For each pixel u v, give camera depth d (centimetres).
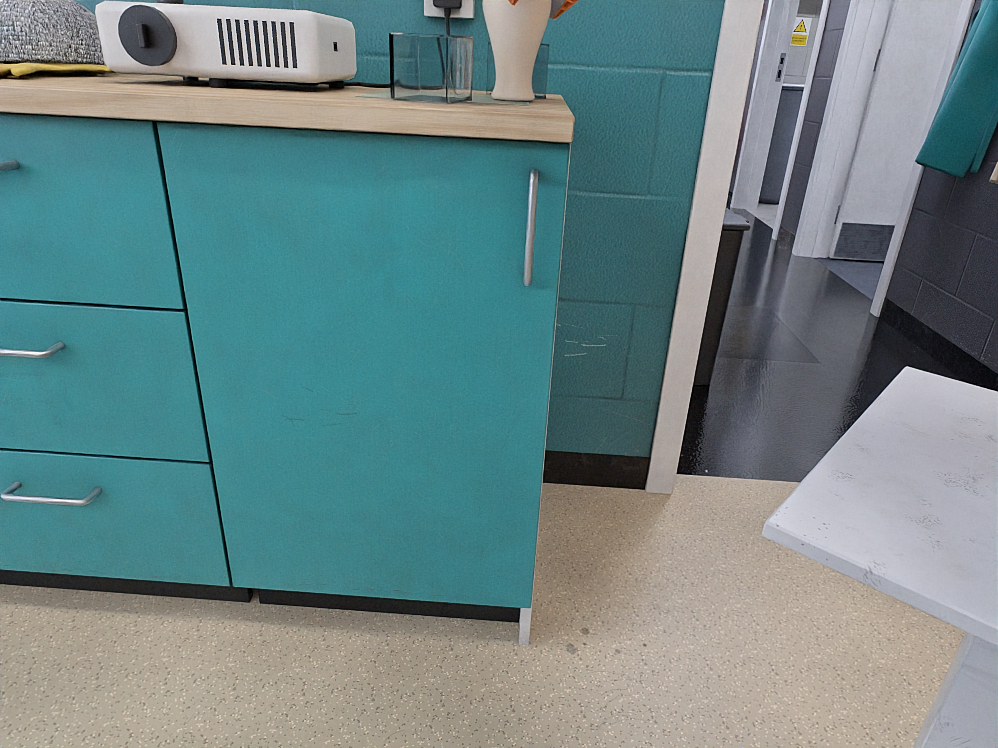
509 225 82.9
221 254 86.4
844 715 105.7
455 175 80.7
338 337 90.5
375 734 99.1
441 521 102.7
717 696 107.8
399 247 84.8
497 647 114.8
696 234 132.2
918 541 39.6
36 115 80.4
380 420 95.7
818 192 358.8
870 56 330.2
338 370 92.7
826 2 354.5
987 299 218.1
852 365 234.9
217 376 94.1
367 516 103.1
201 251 86.4
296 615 119.2
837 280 332.6
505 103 88.6
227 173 82.0
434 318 88.6
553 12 91.1
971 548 39.2
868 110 336.6
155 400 96.3
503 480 98.9
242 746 96.4
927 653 117.9
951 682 48.0
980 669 46.3
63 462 101.8
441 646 114.4
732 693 108.5
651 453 154.4
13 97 77.5
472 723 101.4
